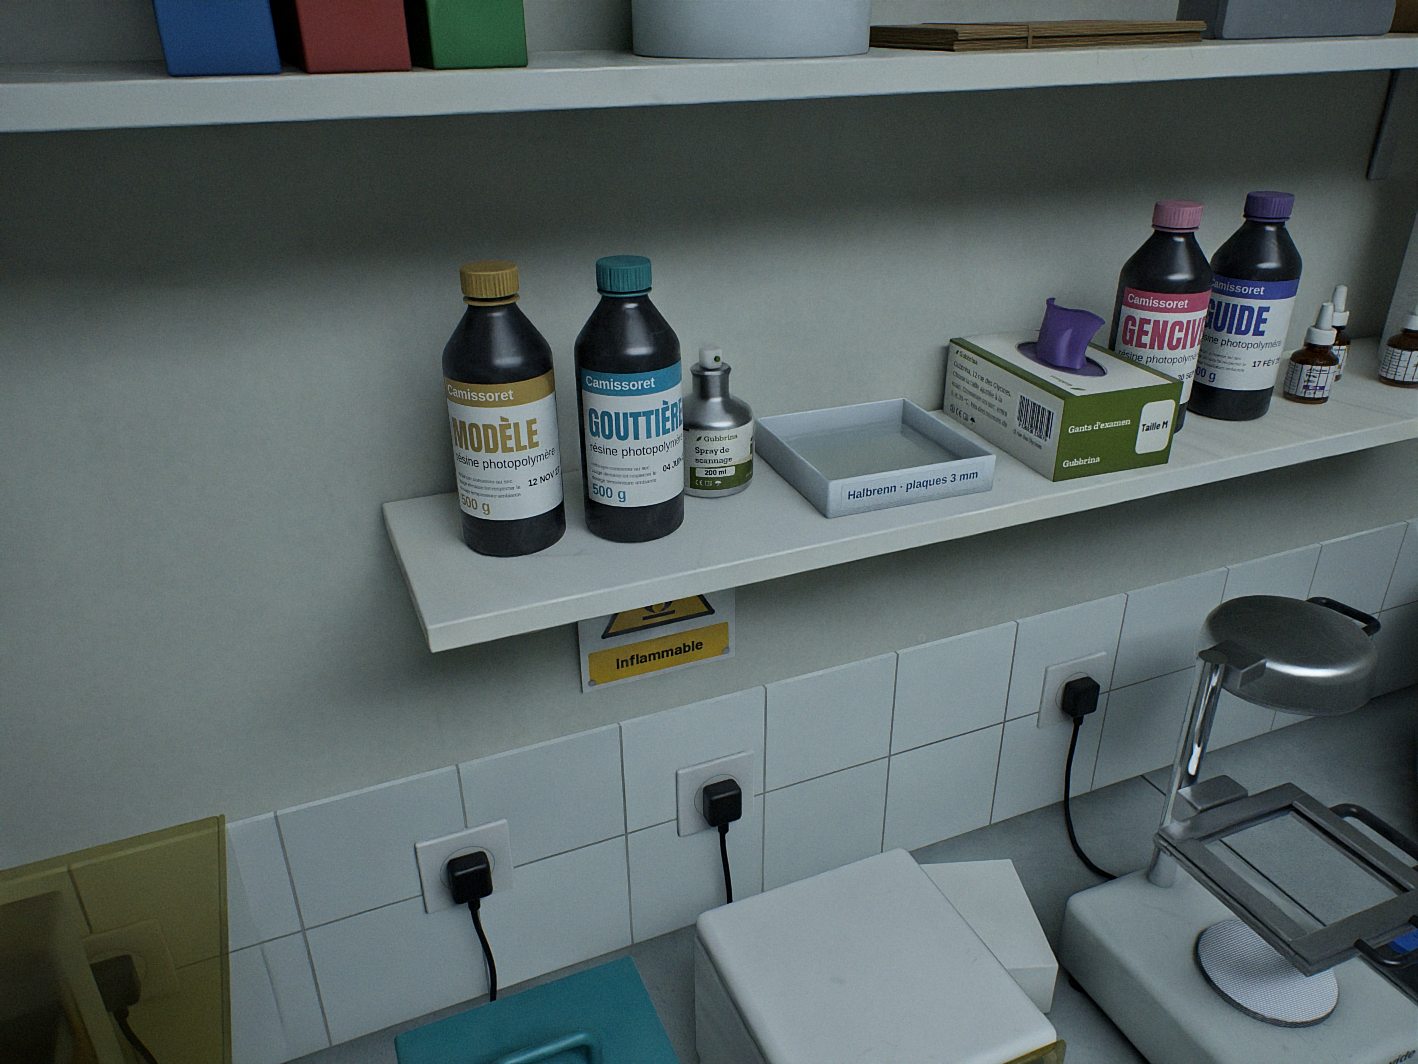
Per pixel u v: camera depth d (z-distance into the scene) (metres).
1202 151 0.997
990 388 0.904
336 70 0.522
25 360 0.690
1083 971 1.039
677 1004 1.053
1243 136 1.009
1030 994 1.027
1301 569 1.312
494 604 0.679
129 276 0.693
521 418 0.692
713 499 0.819
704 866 1.114
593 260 0.810
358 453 0.799
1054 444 0.832
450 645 0.667
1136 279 0.877
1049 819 1.284
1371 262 1.148
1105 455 0.848
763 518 0.788
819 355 0.923
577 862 1.042
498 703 0.940
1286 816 1.287
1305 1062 0.880
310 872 0.925
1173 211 0.856
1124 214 0.991
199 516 0.772
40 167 0.651
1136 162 0.972
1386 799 1.313
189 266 0.704
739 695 1.036
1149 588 1.216
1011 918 1.063
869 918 0.856
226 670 0.828
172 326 0.715
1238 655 0.965
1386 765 1.371
